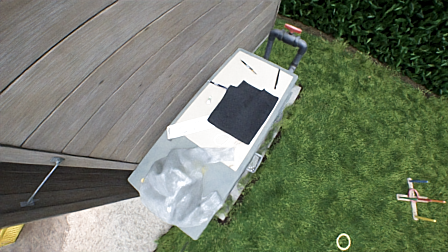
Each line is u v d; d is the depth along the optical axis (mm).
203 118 620
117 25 397
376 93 1477
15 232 972
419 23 1164
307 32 1896
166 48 627
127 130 694
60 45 303
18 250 952
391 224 996
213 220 1086
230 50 1196
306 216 1090
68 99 384
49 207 424
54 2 251
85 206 556
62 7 267
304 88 1534
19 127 302
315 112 1428
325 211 1096
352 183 1132
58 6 260
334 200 1109
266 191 1176
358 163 1212
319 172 1215
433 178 1119
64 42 307
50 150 400
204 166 552
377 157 1240
